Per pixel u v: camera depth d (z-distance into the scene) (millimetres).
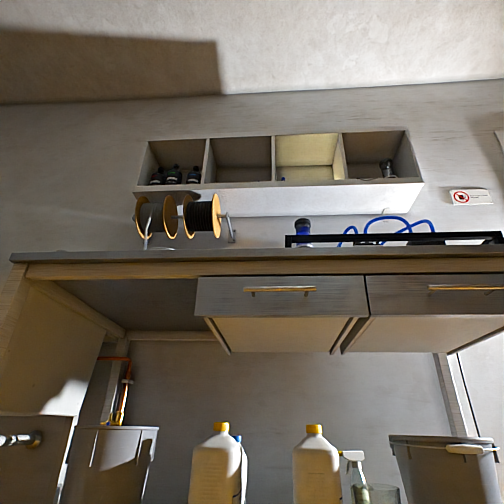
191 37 1924
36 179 1977
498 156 1804
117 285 974
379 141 1697
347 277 764
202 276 811
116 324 1328
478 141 1867
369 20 1827
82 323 1160
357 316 728
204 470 799
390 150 1749
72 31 1916
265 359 1371
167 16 1831
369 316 730
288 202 1611
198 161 1854
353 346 1043
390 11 1788
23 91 2265
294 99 2162
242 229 1694
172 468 1206
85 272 831
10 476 1235
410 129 1953
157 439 1256
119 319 1277
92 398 1346
